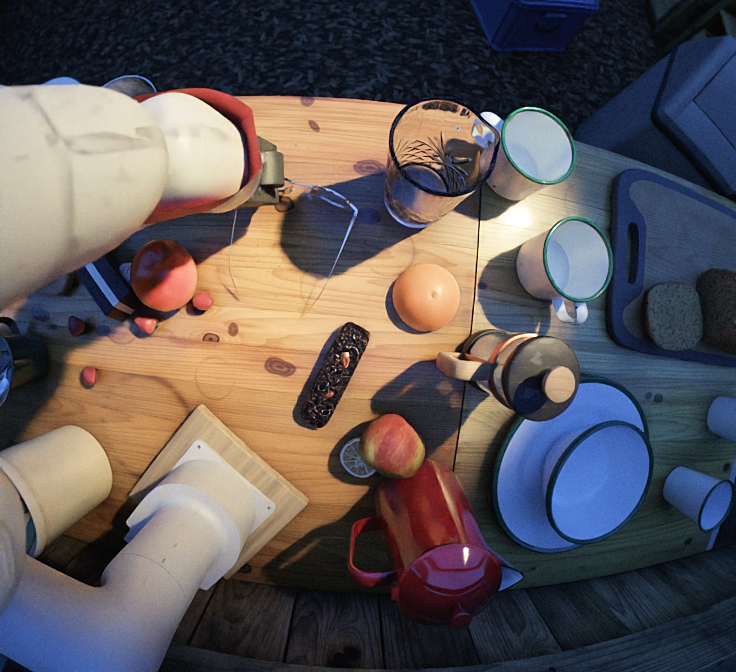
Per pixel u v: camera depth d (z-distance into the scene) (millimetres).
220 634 342
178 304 377
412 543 294
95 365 416
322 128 407
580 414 438
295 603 435
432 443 437
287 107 403
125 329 415
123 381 419
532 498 444
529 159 415
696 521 374
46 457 326
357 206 415
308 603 425
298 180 411
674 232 412
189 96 182
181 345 419
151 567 234
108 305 356
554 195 421
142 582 215
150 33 1199
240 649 326
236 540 343
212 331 419
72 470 350
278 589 443
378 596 457
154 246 346
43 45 1165
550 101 1285
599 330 436
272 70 1242
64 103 88
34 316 408
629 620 362
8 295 83
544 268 352
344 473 437
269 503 413
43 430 419
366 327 425
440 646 358
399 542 310
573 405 428
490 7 1137
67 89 92
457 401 435
